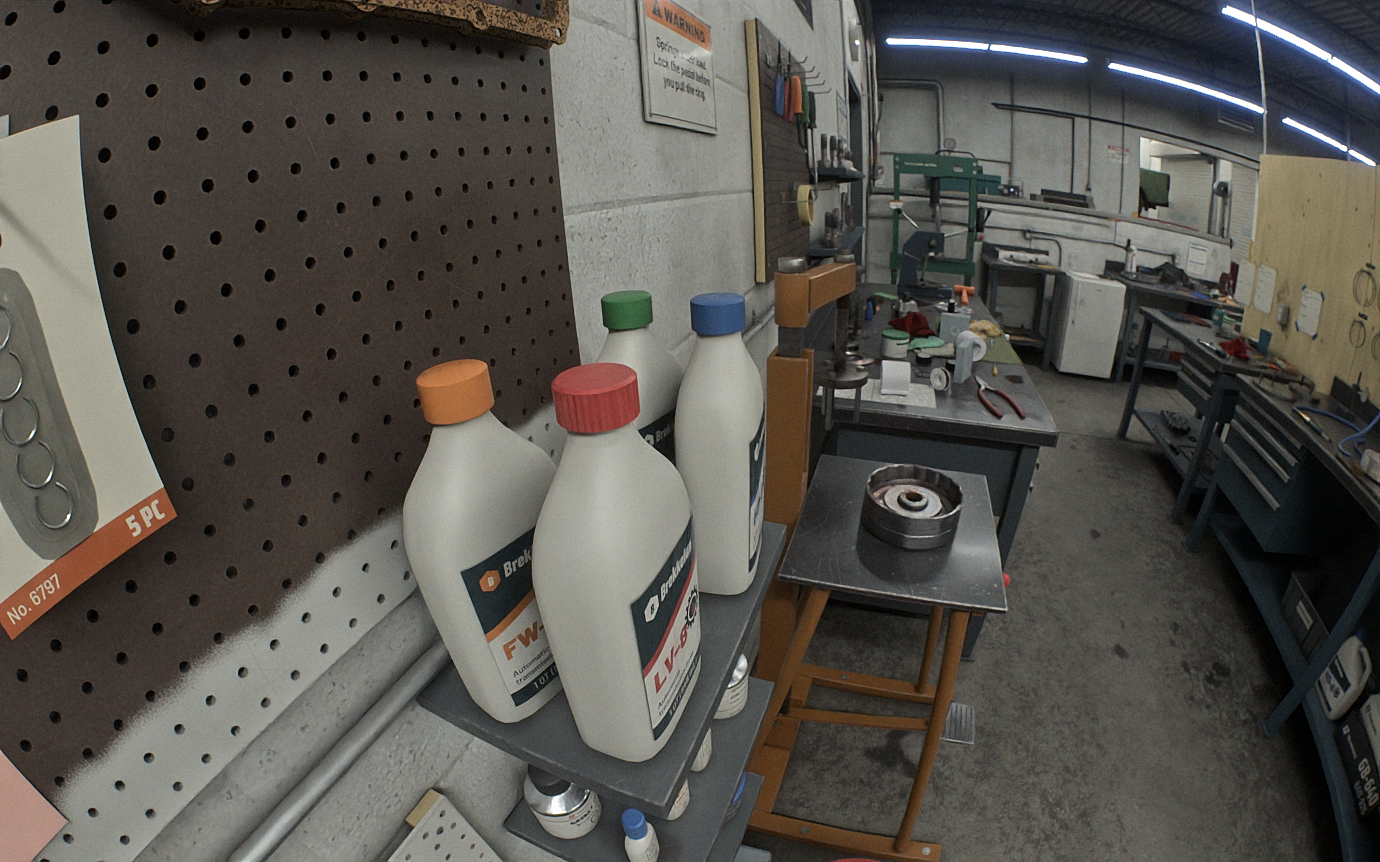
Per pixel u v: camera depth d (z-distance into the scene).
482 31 0.281
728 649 0.373
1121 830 0.852
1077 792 1.013
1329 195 1.027
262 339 0.208
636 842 0.380
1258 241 1.740
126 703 0.133
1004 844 0.950
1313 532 1.041
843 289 0.972
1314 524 1.032
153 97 0.122
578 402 0.222
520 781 0.481
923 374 1.534
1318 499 1.001
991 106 5.770
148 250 0.143
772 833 1.102
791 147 1.198
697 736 0.308
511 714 0.309
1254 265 1.813
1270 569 1.274
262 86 0.171
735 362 0.368
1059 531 2.079
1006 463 1.285
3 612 0.074
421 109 0.269
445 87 0.281
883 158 6.733
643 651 0.250
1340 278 1.063
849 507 0.982
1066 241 3.857
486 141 0.328
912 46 5.817
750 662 1.599
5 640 0.078
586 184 0.485
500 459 0.273
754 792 0.705
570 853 0.422
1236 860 0.566
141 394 0.151
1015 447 1.257
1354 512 0.905
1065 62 4.996
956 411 1.286
